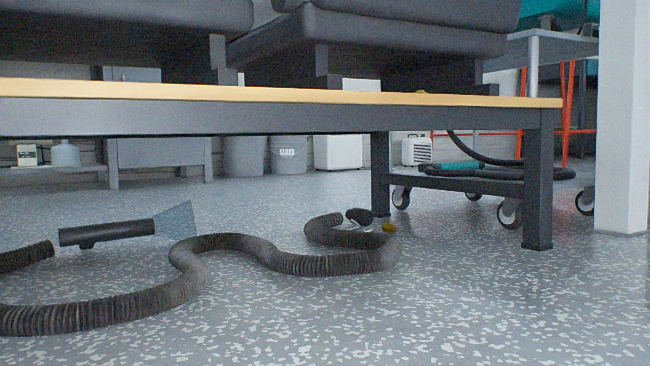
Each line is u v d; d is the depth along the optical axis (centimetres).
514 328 58.4
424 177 123.8
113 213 161.0
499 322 60.4
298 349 53.9
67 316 58.5
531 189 96.8
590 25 129.4
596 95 554.1
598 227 113.0
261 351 53.6
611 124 109.0
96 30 67.9
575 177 128.3
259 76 100.9
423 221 132.9
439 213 146.0
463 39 92.6
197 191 225.3
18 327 57.3
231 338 57.3
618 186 108.5
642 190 109.1
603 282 75.5
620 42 106.2
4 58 88.2
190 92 57.7
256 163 307.5
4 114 49.6
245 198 194.2
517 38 108.8
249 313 65.4
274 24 84.9
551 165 96.2
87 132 53.7
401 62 103.5
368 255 82.3
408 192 151.8
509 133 362.5
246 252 99.5
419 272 83.3
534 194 96.3
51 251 94.6
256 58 95.5
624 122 106.6
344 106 70.8
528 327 58.6
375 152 140.0
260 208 165.1
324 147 339.1
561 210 146.5
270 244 91.0
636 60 104.2
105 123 54.6
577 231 114.9
